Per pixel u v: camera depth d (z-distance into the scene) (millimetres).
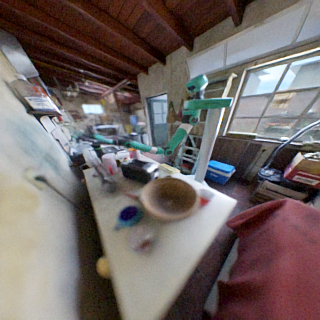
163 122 3570
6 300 181
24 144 526
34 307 210
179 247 371
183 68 1729
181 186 590
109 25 1272
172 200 564
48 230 355
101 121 5995
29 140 601
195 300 672
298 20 839
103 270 327
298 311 223
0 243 218
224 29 1196
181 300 674
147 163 740
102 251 661
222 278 625
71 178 933
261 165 1535
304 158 1000
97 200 599
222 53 1257
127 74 2572
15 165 385
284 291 249
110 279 554
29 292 216
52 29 1511
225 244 946
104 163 774
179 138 864
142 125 5412
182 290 712
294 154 1219
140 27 1350
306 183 964
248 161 1596
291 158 1247
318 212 428
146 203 468
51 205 448
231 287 410
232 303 374
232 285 407
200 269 804
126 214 499
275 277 274
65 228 447
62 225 440
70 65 2304
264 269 326
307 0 757
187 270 316
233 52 1197
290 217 418
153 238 402
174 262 335
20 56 1340
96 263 516
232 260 666
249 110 3540
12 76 1047
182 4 1058
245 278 368
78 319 278
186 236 403
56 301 253
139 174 666
